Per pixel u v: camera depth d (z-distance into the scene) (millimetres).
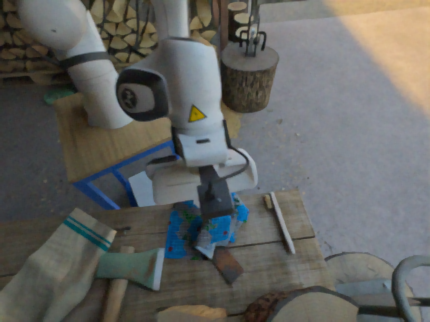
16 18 1670
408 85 1951
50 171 1568
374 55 2223
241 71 1518
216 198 280
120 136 681
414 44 2302
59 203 1426
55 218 548
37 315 429
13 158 1646
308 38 2449
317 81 2026
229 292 446
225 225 444
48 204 1425
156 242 507
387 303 608
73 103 776
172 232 515
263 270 467
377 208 1335
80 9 423
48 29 392
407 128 1677
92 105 638
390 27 2512
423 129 1667
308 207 1354
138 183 1205
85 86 578
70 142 674
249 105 1768
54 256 494
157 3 371
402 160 1520
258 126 1740
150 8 1928
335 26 2576
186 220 524
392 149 1574
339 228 1276
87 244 505
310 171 1496
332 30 2528
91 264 465
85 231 525
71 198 1443
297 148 1607
